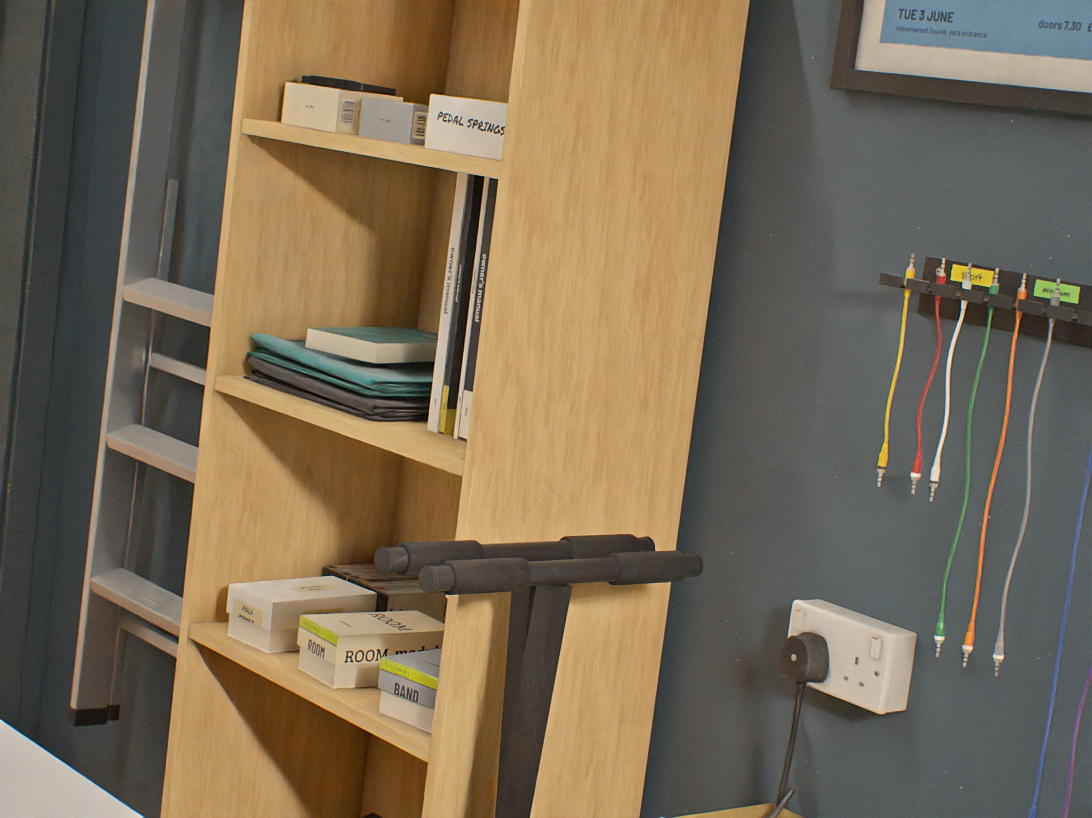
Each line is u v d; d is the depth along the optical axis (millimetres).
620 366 2482
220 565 2849
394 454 2989
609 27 2381
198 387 3457
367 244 2898
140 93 3402
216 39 3421
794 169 2473
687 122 2476
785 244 2483
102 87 3700
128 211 3424
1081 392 2173
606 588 2532
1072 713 2179
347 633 2622
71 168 3705
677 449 2561
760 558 2511
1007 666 2241
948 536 2301
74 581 3766
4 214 3731
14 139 3704
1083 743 2169
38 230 3675
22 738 2345
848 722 2407
